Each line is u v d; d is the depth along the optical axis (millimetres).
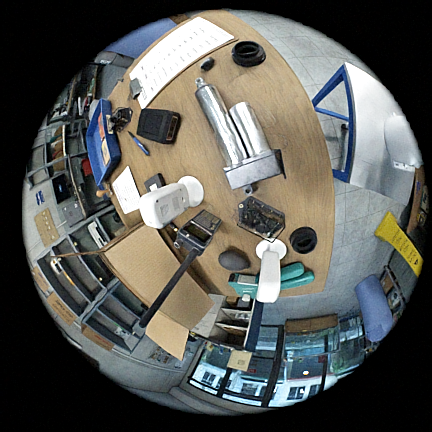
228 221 277
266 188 218
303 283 249
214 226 249
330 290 1177
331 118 509
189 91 167
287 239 250
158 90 172
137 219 411
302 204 207
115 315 1041
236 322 1513
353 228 772
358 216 713
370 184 184
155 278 266
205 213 270
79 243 960
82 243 1008
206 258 367
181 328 319
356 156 178
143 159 275
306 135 152
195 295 344
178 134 218
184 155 237
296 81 109
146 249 263
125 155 291
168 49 102
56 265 432
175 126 202
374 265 771
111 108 222
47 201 483
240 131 159
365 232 725
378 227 626
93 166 334
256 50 86
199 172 245
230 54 107
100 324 716
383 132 97
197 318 331
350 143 187
